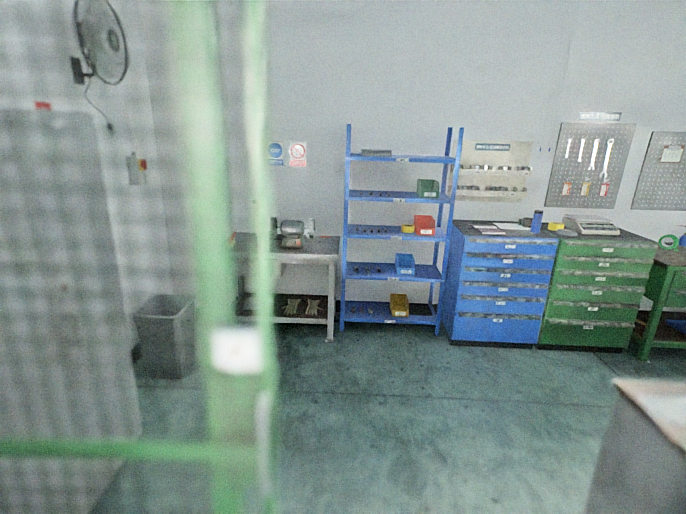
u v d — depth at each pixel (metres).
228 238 0.900
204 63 0.734
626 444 1.444
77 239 1.702
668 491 1.266
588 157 3.504
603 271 3.212
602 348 3.469
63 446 1.012
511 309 3.329
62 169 1.604
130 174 2.899
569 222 3.432
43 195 1.512
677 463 1.234
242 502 1.140
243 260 3.228
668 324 3.628
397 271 3.558
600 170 3.537
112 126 0.774
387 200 3.268
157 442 1.007
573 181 3.570
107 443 1.008
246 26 0.703
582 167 3.531
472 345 3.489
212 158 0.787
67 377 1.674
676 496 1.237
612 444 1.515
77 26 2.082
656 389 1.468
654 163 3.511
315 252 3.266
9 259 1.376
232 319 0.957
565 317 3.341
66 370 1.665
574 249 3.156
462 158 3.543
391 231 3.521
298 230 3.342
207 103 0.755
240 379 0.964
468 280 3.259
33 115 1.458
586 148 3.481
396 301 3.892
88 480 1.850
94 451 1.016
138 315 2.729
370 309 3.733
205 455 1.015
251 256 3.231
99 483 1.941
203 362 0.983
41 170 1.499
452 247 3.505
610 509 1.523
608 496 1.534
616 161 3.511
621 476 1.467
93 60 2.310
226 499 1.102
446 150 3.514
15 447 1.015
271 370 0.923
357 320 3.618
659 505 1.299
